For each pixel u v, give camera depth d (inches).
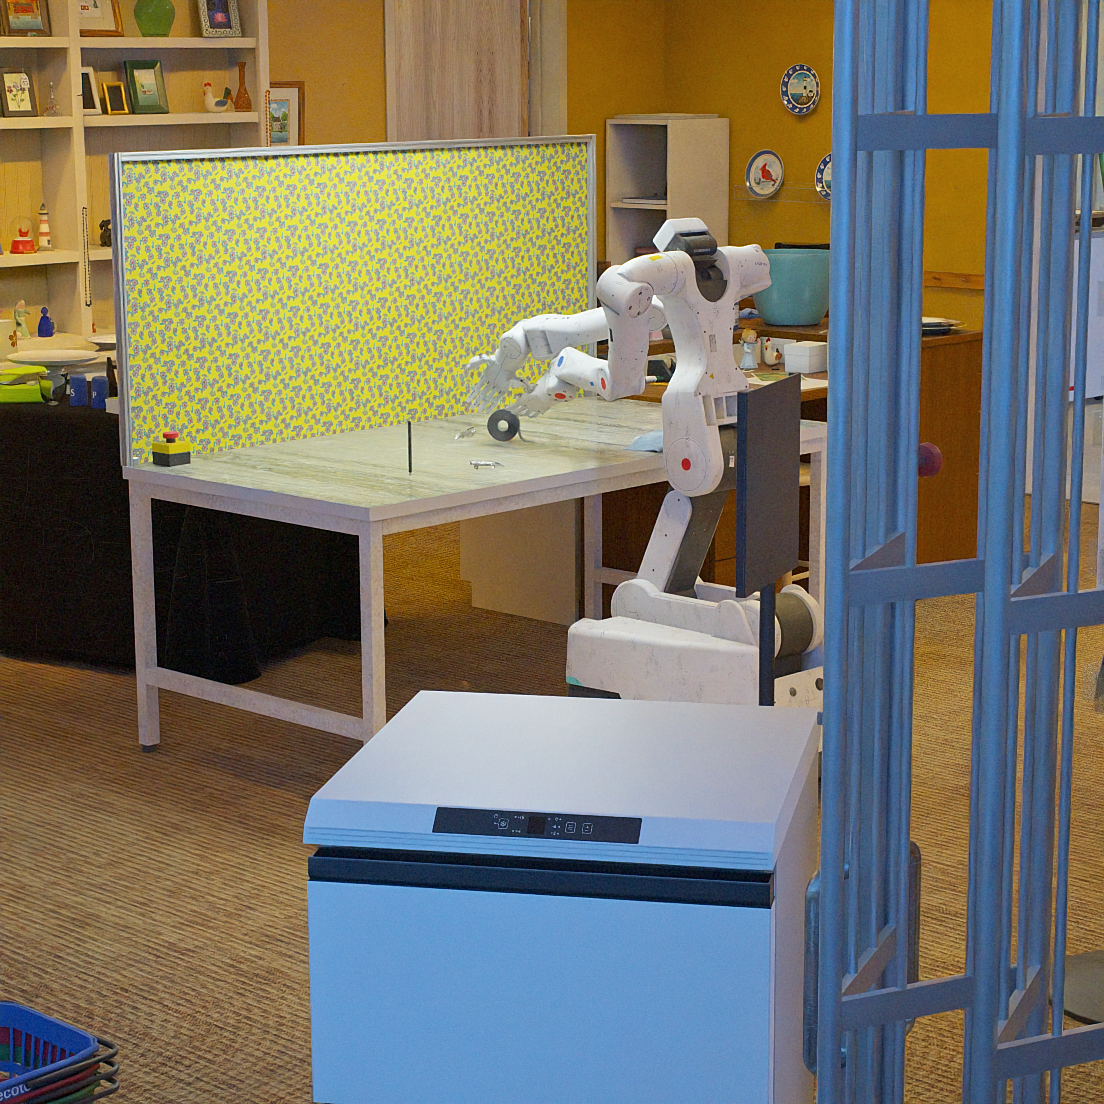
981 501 71.84
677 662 230.40
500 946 116.50
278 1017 180.42
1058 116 68.99
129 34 343.89
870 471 76.34
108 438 274.64
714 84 419.04
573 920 115.53
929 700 267.80
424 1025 118.05
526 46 409.89
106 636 280.00
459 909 116.55
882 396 73.70
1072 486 67.06
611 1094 116.83
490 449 253.28
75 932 198.25
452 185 272.33
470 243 275.49
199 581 269.07
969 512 322.75
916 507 70.86
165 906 204.18
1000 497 65.77
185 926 199.44
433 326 272.98
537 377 286.16
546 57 408.13
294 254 257.09
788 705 229.59
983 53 382.45
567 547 302.12
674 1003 115.33
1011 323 64.88
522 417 275.63
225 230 250.07
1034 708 71.84
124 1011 181.75
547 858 117.72
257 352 255.17
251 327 254.16
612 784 120.08
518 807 116.49
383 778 121.31
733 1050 115.21
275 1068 171.33
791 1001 124.34
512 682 276.54
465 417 275.89
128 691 273.63
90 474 276.93
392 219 266.48
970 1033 75.00
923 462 78.99
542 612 306.66
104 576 278.50
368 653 224.31
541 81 409.66
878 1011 73.33
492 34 413.79
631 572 292.41
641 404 285.36
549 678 278.22
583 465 243.03
